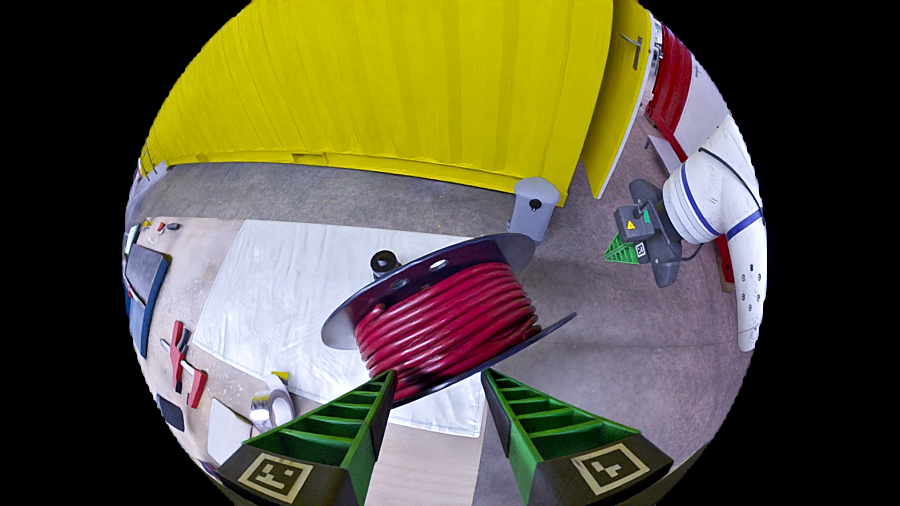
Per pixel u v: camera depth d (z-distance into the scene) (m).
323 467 0.058
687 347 1.233
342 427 0.088
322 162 2.109
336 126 1.712
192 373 0.449
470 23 0.978
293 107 1.615
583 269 1.579
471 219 1.822
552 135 1.338
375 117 1.606
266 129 1.892
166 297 0.584
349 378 0.476
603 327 1.378
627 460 0.051
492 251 0.188
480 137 1.513
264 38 1.111
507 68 1.118
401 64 1.238
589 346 1.331
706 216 0.202
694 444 0.850
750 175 0.109
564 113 1.204
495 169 1.675
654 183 1.978
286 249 0.645
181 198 2.355
